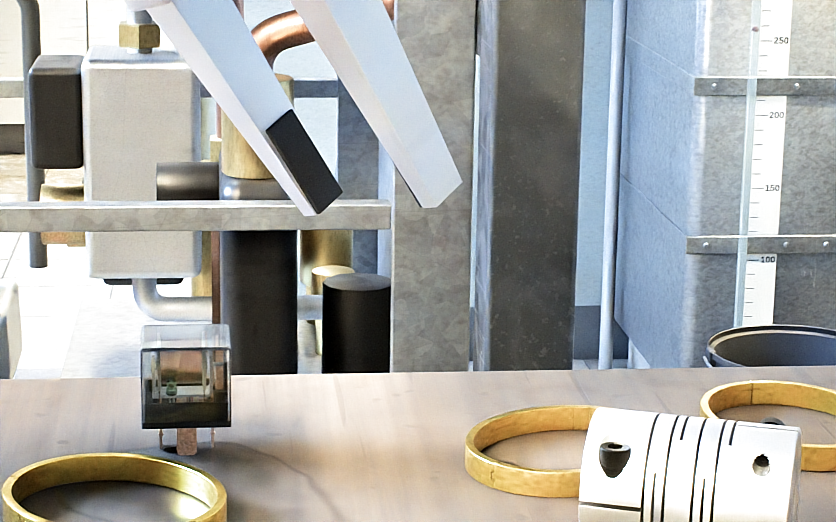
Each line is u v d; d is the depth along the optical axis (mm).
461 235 875
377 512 561
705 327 3134
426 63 854
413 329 883
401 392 673
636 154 3463
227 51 578
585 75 3624
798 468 527
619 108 3491
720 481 506
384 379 687
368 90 534
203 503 565
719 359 2897
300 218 869
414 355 886
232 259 882
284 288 888
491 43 809
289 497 571
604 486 513
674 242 3167
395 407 656
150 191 1024
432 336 885
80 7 5592
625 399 669
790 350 3077
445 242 875
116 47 1052
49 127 1013
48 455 603
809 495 581
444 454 611
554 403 664
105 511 558
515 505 568
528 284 832
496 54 807
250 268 883
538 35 806
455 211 872
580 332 3746
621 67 3473
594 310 3738
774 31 3028
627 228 3545
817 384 691
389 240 1192
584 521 517
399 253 874
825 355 3059
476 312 863
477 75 3600
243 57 582
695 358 3145
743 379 695
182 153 1021
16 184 5292
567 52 809
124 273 1033
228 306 889
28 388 669
